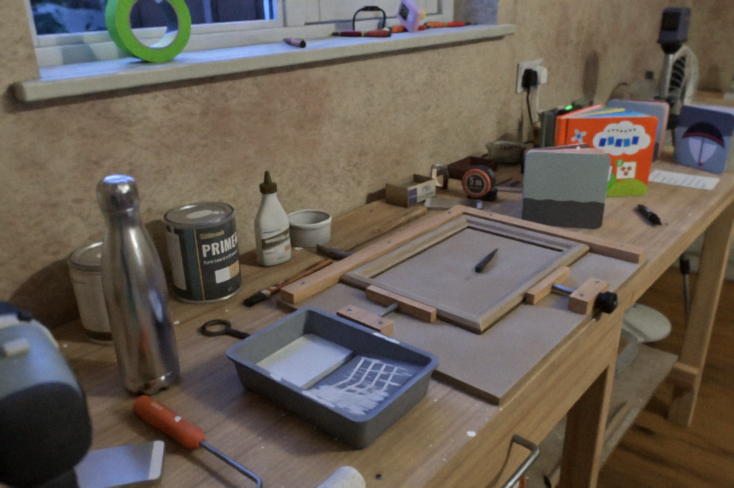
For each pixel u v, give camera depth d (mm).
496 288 962
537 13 1812
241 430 684
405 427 683
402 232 1138
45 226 882
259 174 1159
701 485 1733
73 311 945
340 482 564
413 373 713
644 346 1953
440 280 992
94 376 785
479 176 1365
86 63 982
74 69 909
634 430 1950
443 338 830
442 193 1440
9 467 356
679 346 2390
